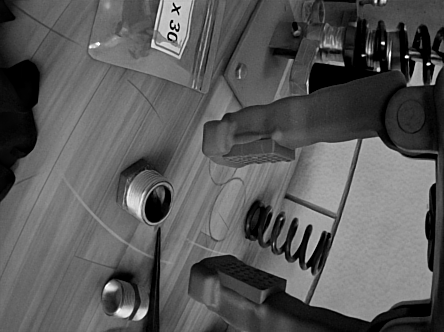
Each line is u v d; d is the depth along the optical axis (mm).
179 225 242
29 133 127
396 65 205
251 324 93
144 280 218
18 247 131
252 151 112
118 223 188
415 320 52
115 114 173
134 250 204
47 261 147
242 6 260
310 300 353
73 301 164
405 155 78
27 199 134
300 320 79
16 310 131
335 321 75
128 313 173
